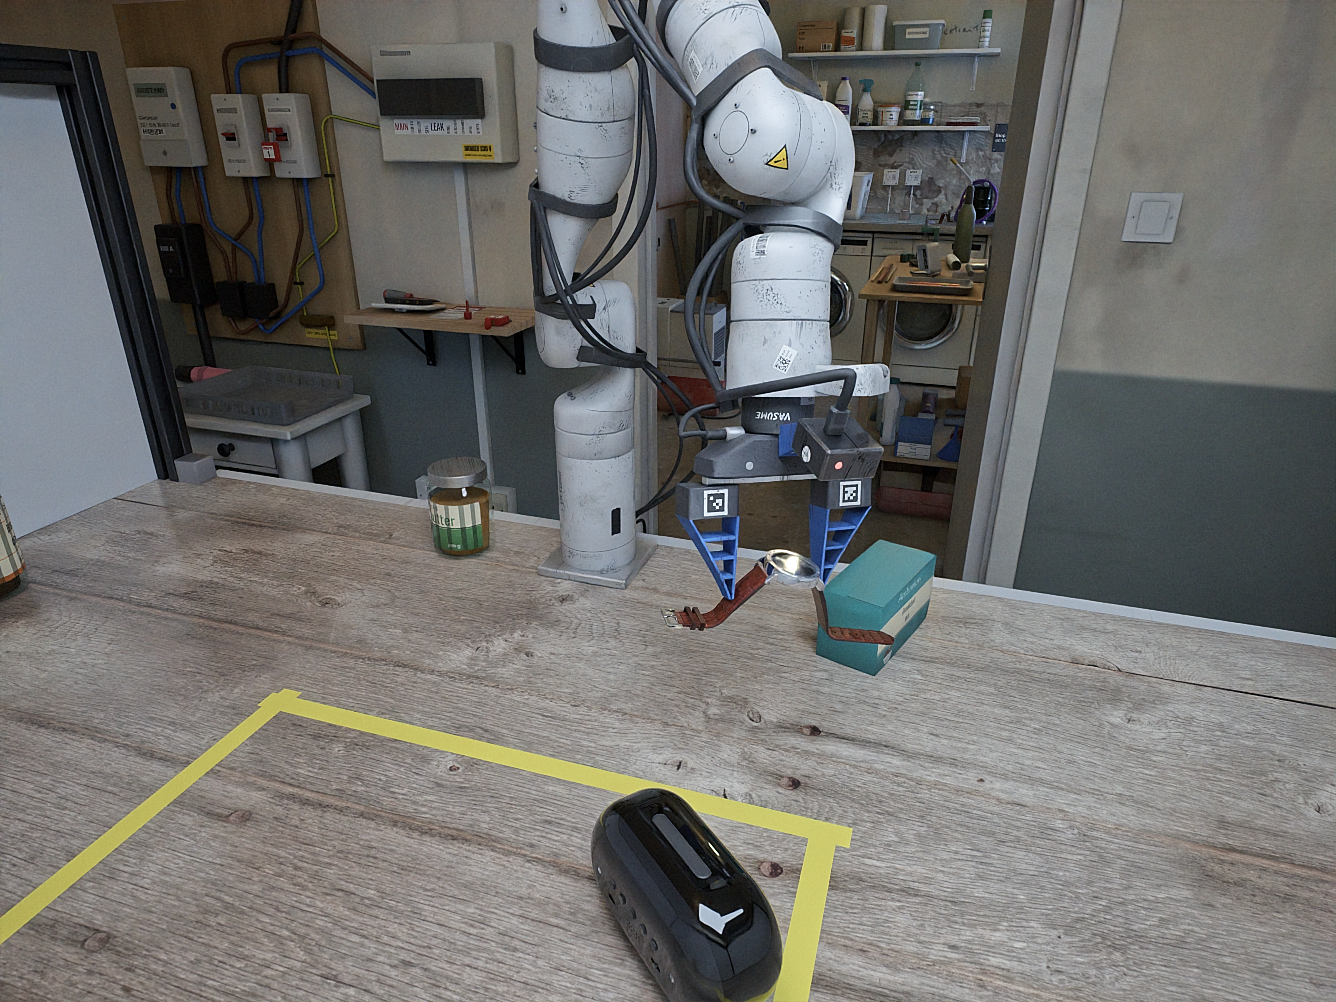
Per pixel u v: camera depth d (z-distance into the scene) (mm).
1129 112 1494
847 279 4899
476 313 1943
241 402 1963
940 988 534
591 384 968
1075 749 739
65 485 1165
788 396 578
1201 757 730
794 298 570
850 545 3087
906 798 685
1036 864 624
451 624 923
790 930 572
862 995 529
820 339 583
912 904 591
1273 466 1635
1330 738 753
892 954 555
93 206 1137
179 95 2022
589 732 759
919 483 3429
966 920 579
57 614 940
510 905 590
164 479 1297
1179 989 533
